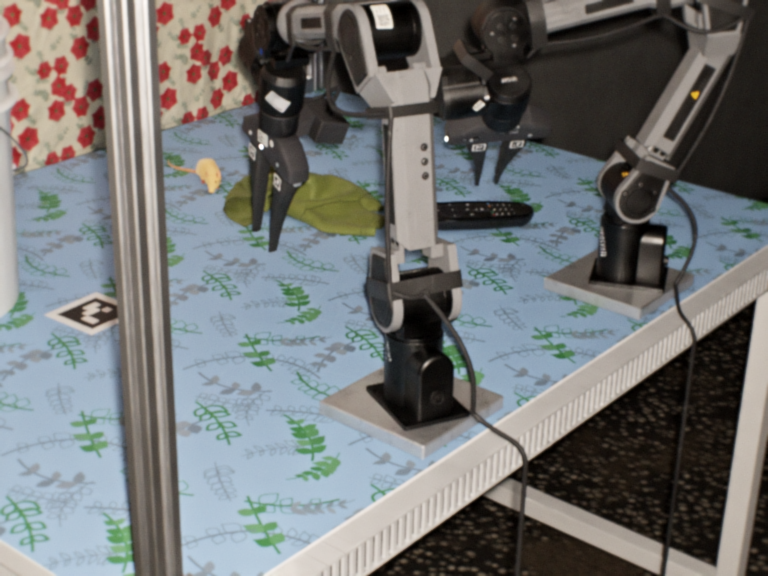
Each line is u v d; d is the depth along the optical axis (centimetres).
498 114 170.8
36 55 216.2
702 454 319.1
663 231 178.5
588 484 306.3
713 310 182.5
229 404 153.3
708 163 433.3
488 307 178.0
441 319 146.5
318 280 184.6
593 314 176.7
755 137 455.6
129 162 98.2
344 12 141.0
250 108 255.0
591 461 315.3
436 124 248.5
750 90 441.9
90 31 223.5
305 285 183.0
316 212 202.4
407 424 145.7
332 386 157.7
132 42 94.7
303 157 174.2
